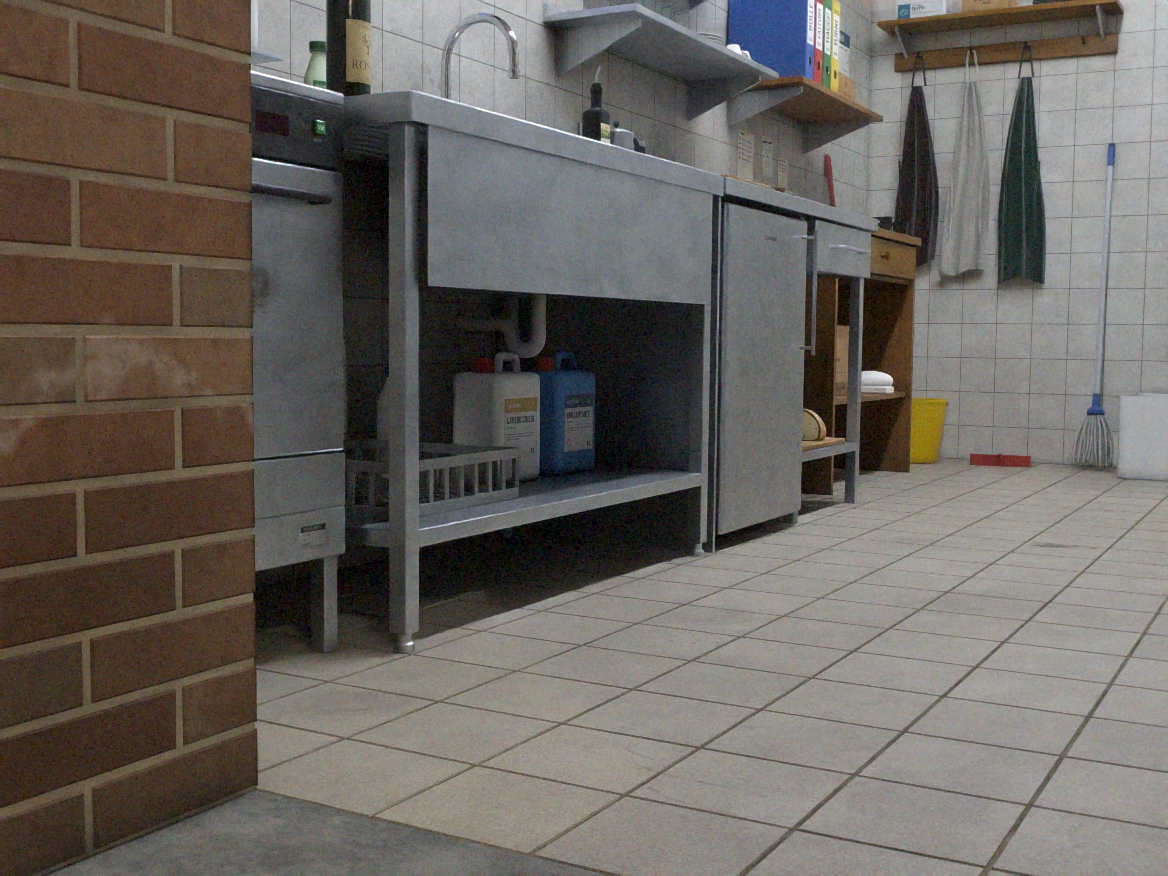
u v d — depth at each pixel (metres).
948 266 5.753
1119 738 1.719
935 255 5.844
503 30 2.975
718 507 3.209
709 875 1.267
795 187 5.199
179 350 1.362
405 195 2.087
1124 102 5.418
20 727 1.217
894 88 5.886
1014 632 2.357
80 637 1.273
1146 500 4.362
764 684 1.977
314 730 1.721
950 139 5.779
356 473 2.769
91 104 1.250
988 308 5.745
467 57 3.232
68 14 1.225
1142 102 5.384
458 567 2.960
